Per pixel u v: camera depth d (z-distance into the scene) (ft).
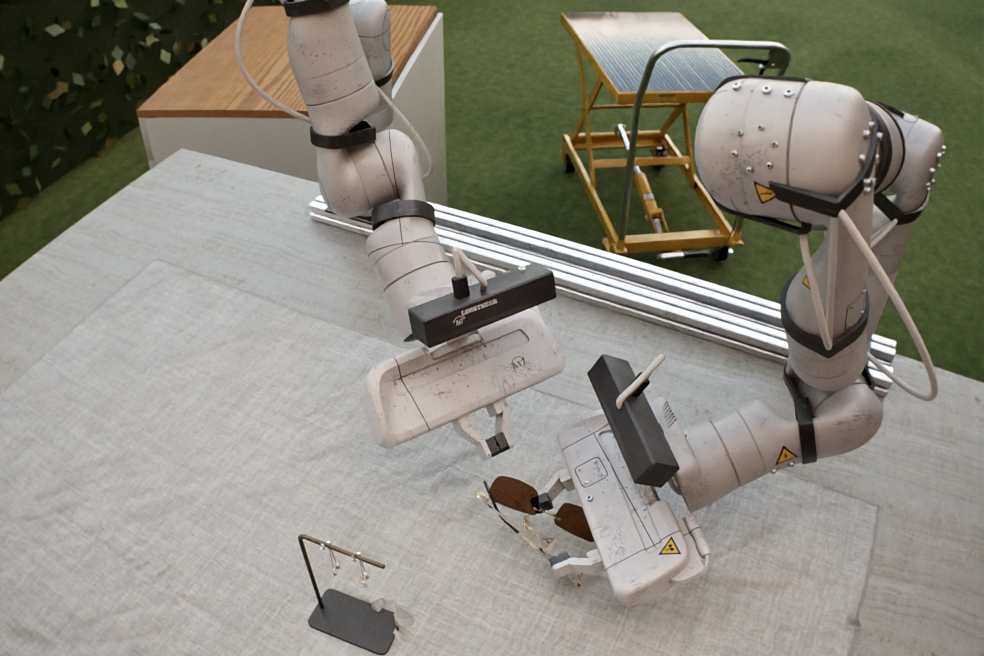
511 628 2.344
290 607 2.380
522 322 2.509
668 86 7.106
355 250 3.853
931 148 2.402
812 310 1.804
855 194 1.408
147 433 2.927
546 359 2.500
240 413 3.024
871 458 2.838
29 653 2.153
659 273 3.571
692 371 3.221
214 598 2.386
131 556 2.489
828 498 2.698
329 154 2.371
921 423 2.967
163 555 2.502
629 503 2.272
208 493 2.719
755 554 2.531
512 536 2.613
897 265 2.776
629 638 2.308
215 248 3.877
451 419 2.345
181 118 5.751
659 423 2.175
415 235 2.412
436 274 2.395
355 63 2.271
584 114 8.743
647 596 2.115
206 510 2.661
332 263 3.773
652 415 2.057
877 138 1.459
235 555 2.523
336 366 3.233
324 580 2.466
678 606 2.391
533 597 2.430
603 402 2.117
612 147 9.709
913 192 2.484
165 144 5.928
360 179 2.433
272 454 2.870
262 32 6.959
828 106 1.374
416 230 2.420
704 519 2.652
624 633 2.323
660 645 2.285
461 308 2.038
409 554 2.554
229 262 3.785
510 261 3.621
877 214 2.678
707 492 2.207
